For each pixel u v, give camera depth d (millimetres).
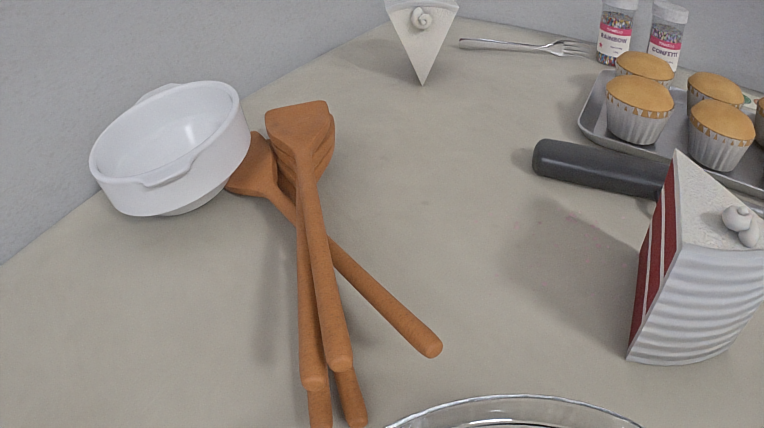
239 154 302
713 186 195
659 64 390
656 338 194
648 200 310
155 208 276
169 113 349
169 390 206
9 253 312
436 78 478
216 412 198
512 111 417
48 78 305
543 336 227
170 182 267
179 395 204
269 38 517
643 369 205
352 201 320
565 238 283
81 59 327
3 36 263
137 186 262
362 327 237
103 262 278
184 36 414
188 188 276
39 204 329
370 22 683
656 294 187
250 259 278
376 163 355
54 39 298
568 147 327
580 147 327
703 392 188
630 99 340
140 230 302
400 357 222
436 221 300
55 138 328
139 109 333
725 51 489
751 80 487
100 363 216
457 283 259
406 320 190
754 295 172
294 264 274
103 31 336
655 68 385
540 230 290
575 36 600
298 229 239
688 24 500
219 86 327
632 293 244
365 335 233
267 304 250
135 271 271
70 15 303
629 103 340
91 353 220
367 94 451
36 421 184
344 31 636
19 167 304
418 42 432
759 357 198
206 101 346
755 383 187
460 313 242
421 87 461
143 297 254
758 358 198
